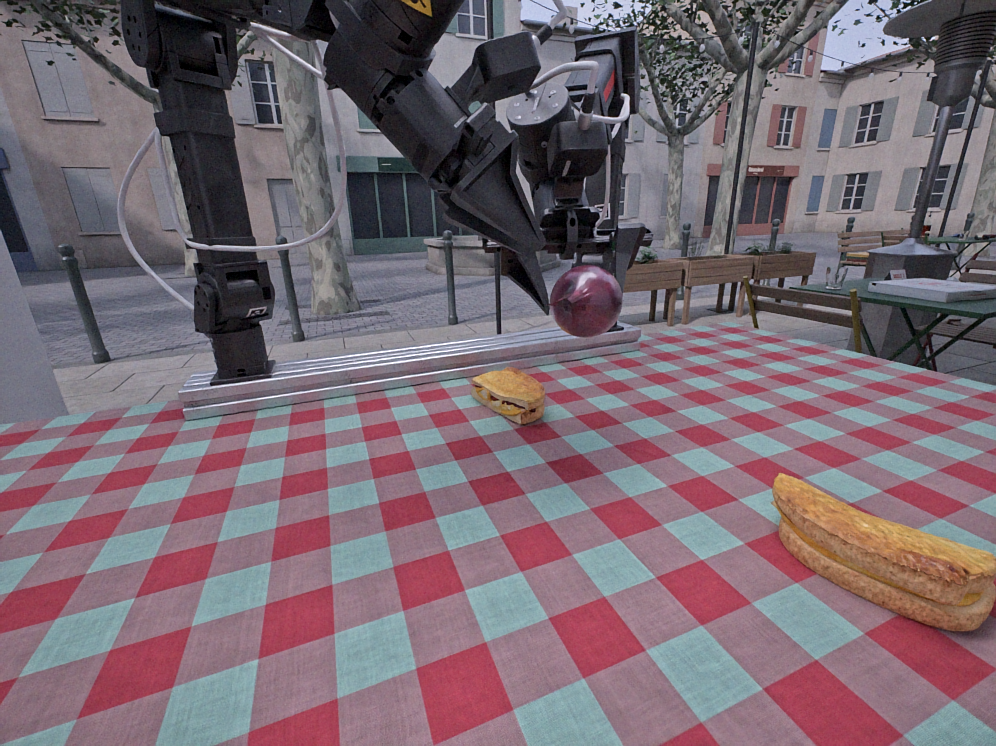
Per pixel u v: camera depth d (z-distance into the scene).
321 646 0.256
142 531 0.357
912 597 0.261
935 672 0.234
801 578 0.295
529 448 0.470
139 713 0.224
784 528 0.323
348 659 0.248
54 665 0.249
